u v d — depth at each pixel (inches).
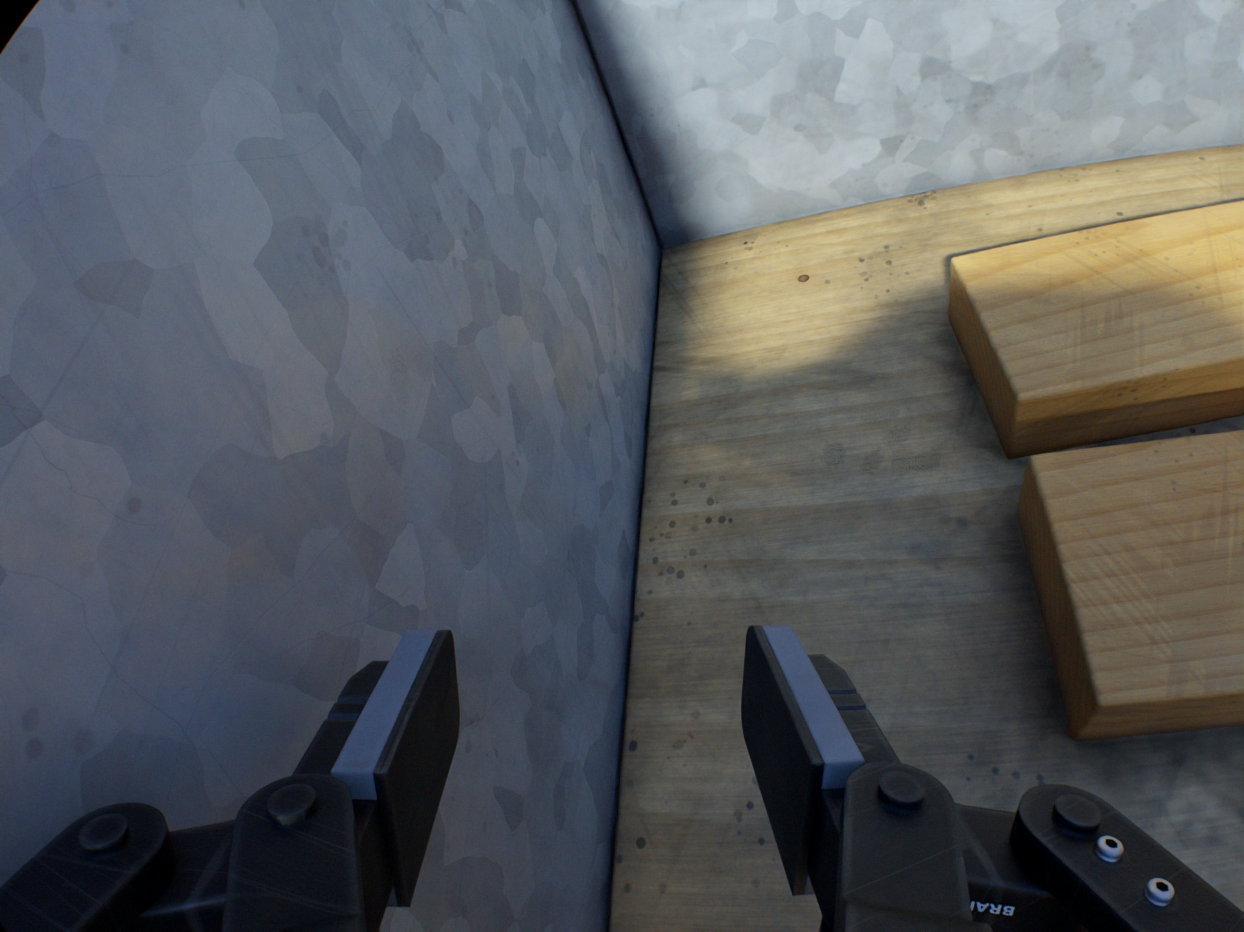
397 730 3.24
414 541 5.89
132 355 3.52
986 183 14.67
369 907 2.80
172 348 3.78
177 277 3.85
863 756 3.38
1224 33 11.25
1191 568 7.34
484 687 6.67
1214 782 7.20
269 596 4.29
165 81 3.79
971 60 12.66
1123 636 7.19
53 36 2.97
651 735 9.77
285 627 4.39
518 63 9.50
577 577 9.27
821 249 14.97
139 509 3.47
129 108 3.54
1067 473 8.54
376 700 3.47
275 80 4.76
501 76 8.86
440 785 3.96
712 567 11.09
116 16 3.39
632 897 8.56
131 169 3.56
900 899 2.31
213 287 4.11
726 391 13.31
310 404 4.88
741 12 12.33
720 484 12.03
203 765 3.62
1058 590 8.10
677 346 14.53
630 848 8.93
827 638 9.82
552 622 8.34
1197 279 9.63
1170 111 12.88
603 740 9.42
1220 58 11.71
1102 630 7.31
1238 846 6.71
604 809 9.12
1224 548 7.33
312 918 2.15
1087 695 7.23
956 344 12.25
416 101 6.72
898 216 14.86
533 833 7.17
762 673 4.08
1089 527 8.04
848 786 2.89
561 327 9.89
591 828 8.63
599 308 11.73
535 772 7.42
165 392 3.71
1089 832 2.55
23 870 2.10
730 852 8.54
